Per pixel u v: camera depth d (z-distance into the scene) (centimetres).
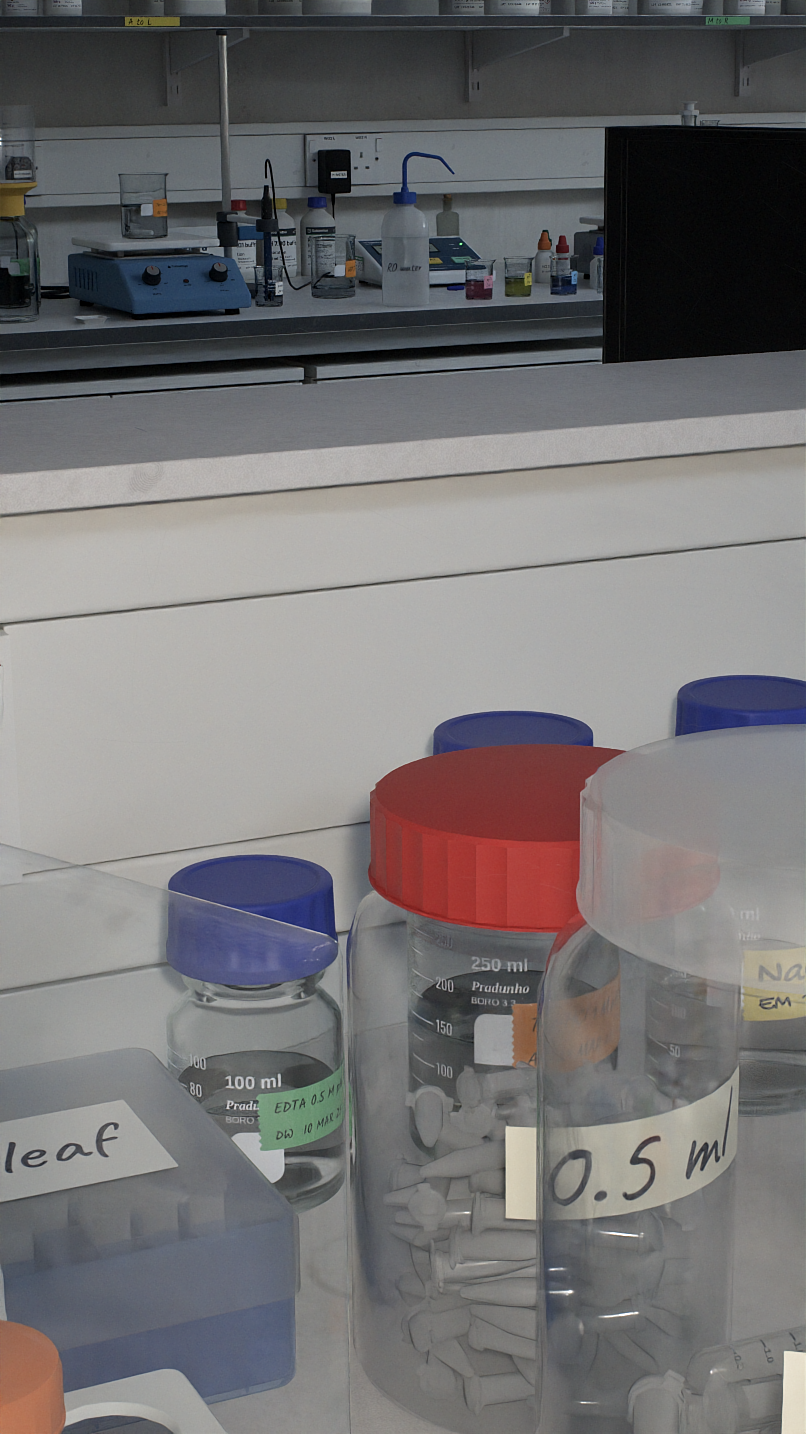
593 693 91.3
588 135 442.4
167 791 84.6
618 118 444.1
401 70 430.1
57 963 84.2
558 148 440.4
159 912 85.4
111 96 408.6
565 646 90.3
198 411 89.8
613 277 135.1
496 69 438.0
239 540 83.5
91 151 403.3
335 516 84.8
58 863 83.4
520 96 441.2
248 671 84.9
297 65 421.5
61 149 401.0
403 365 365.0
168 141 408.6
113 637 82.4
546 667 90.1
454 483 86.6
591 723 91.6
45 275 410.7
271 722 85.7
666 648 92.2
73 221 410.7
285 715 85.9
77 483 77.3
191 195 412.4
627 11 430.1
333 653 86.2
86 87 406.4
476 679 88.9
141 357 345.9
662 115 448.0
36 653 81.4
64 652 81.8
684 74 454.7
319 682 86.2
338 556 85.3
